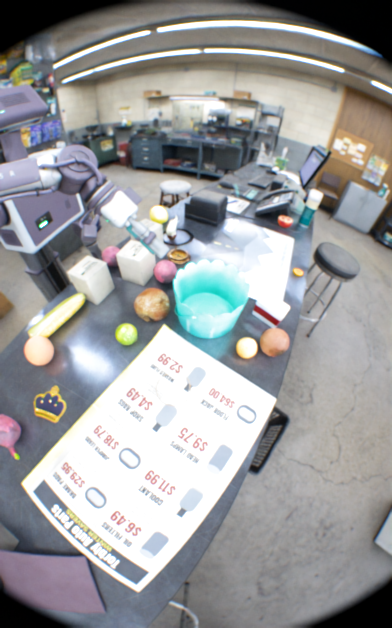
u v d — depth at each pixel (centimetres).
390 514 75.7
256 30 81.7
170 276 59.6
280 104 244.6
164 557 24.4
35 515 25.8
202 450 37.3
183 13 62.1
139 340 51.9
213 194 80.9
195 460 36.1
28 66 54.5
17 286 193.2
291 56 118.8
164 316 54.4
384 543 58.0
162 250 38.3
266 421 41.5
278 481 106.7
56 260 85.0
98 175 26.3
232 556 78.3
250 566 73.2
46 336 48.0
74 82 269.7
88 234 30.2
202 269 54.8
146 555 24.3
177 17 69.5
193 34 108.7
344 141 239.2
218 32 99.3
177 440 38.2
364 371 153.6
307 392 143.2
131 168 447.7
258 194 115.3
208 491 32.7
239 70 216.4
